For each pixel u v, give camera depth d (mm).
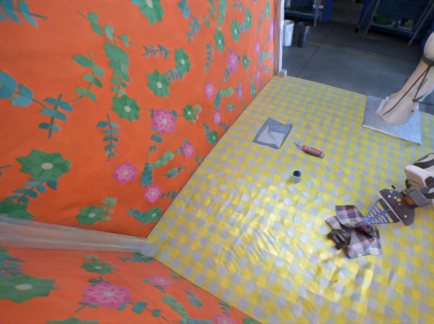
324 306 423
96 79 259
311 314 415
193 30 384
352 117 772
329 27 3654
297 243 503
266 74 860
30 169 227
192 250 495
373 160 648
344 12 4266
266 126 736
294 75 2553
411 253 480
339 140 699
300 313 417
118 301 231
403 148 679
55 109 229
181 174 564
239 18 508
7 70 178
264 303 429
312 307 423
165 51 346
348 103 825
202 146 614
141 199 444
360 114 783
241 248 498
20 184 223
